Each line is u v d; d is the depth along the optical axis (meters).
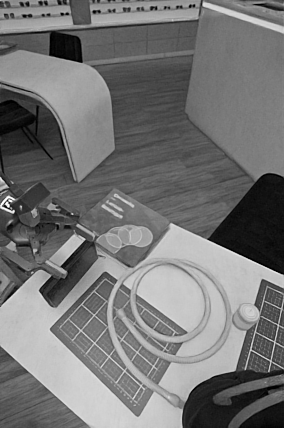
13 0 3.296
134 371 0.546
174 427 0.497
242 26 1.764
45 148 2.460
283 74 1.569
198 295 0.685
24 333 0.614
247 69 1.826
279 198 0.912
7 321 0.633
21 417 1.072
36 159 2.336
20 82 1.685
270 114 1.742
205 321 0.623
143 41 4.024
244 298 0.680
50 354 0.583
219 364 0.573
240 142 2.105
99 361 0.572
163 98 3.270
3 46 2.089
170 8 3.939
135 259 0.714
